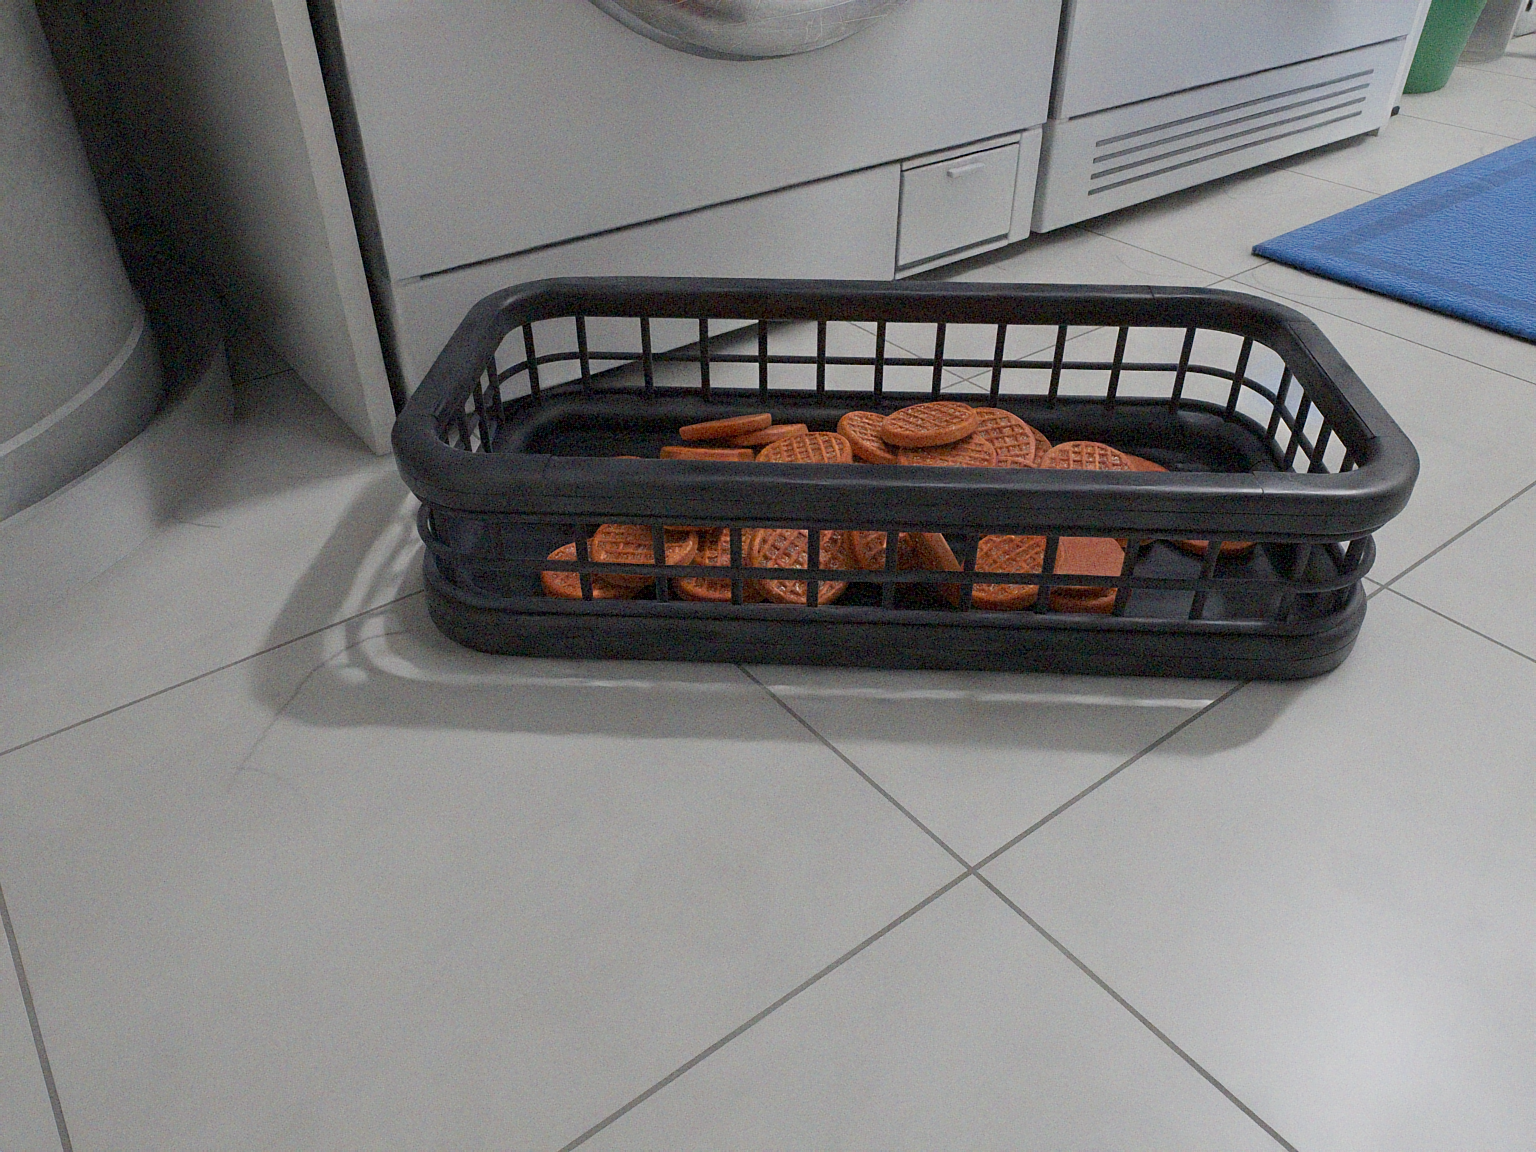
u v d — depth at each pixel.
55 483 0.670
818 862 0.490
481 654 0.603
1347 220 1.123
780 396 0.778
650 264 0.821
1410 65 1.440
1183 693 0.576
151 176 1.062
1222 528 0.530
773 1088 0.407
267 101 0.681
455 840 0.500
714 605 0.579
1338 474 0.533
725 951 0.454
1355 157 1.325
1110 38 1.004
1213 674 0.581
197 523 0.706
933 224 0.978
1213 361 0.887
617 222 0.787
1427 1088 0.407
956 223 0.995
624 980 0.443
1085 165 1.066
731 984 0.442
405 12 0.641
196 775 0.532
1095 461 0.679
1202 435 0.753
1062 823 0.507
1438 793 0.521
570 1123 0.397
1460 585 0.650
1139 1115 0.399
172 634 0.617
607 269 0.801
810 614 0.575
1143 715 0.563
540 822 0.508
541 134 0.723
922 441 0.679
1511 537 0.689
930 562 0.602
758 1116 0.399
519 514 0.551
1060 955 0.452
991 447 0.685
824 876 0.484
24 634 0.618
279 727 0.558
